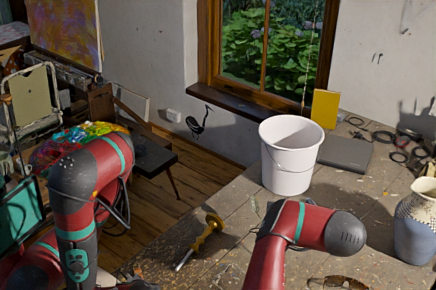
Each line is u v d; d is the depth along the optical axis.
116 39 3.943
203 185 3.438
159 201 3.300
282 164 2.046
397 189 2.178
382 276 1.768
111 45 4.021
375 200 2.117
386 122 2.677
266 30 3.143
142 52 3.798
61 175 1.027
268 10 3.072
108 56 4.113
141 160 3.062
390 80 2.557
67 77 3.368
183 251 1.880
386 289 1.719
